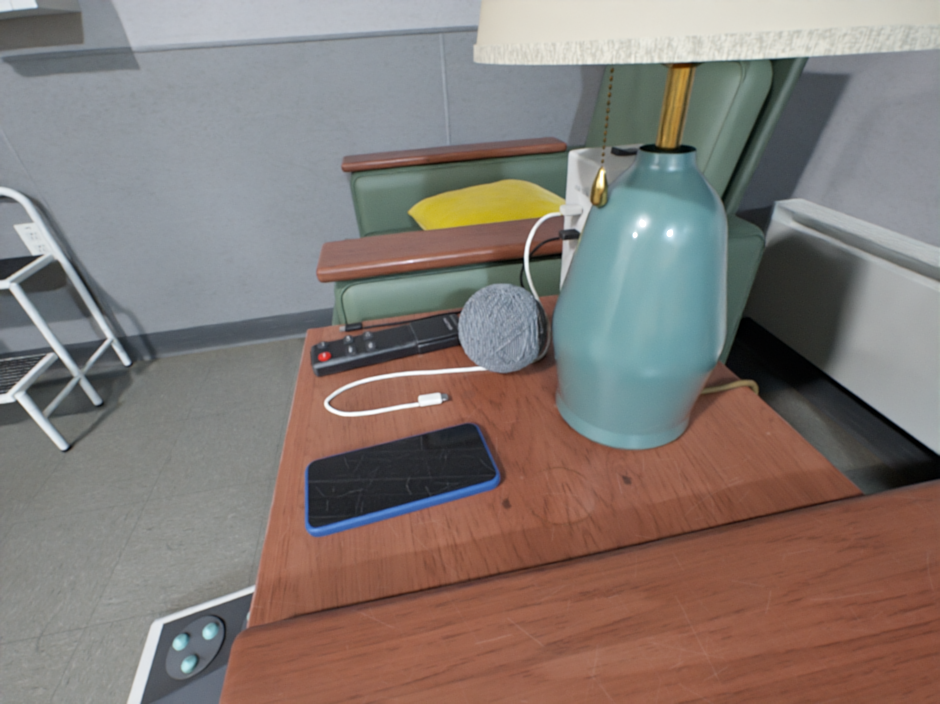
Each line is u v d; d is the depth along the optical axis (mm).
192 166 1323
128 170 1298
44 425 1208
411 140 1396
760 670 224
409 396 453
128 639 849
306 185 1413
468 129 1408
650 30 169
